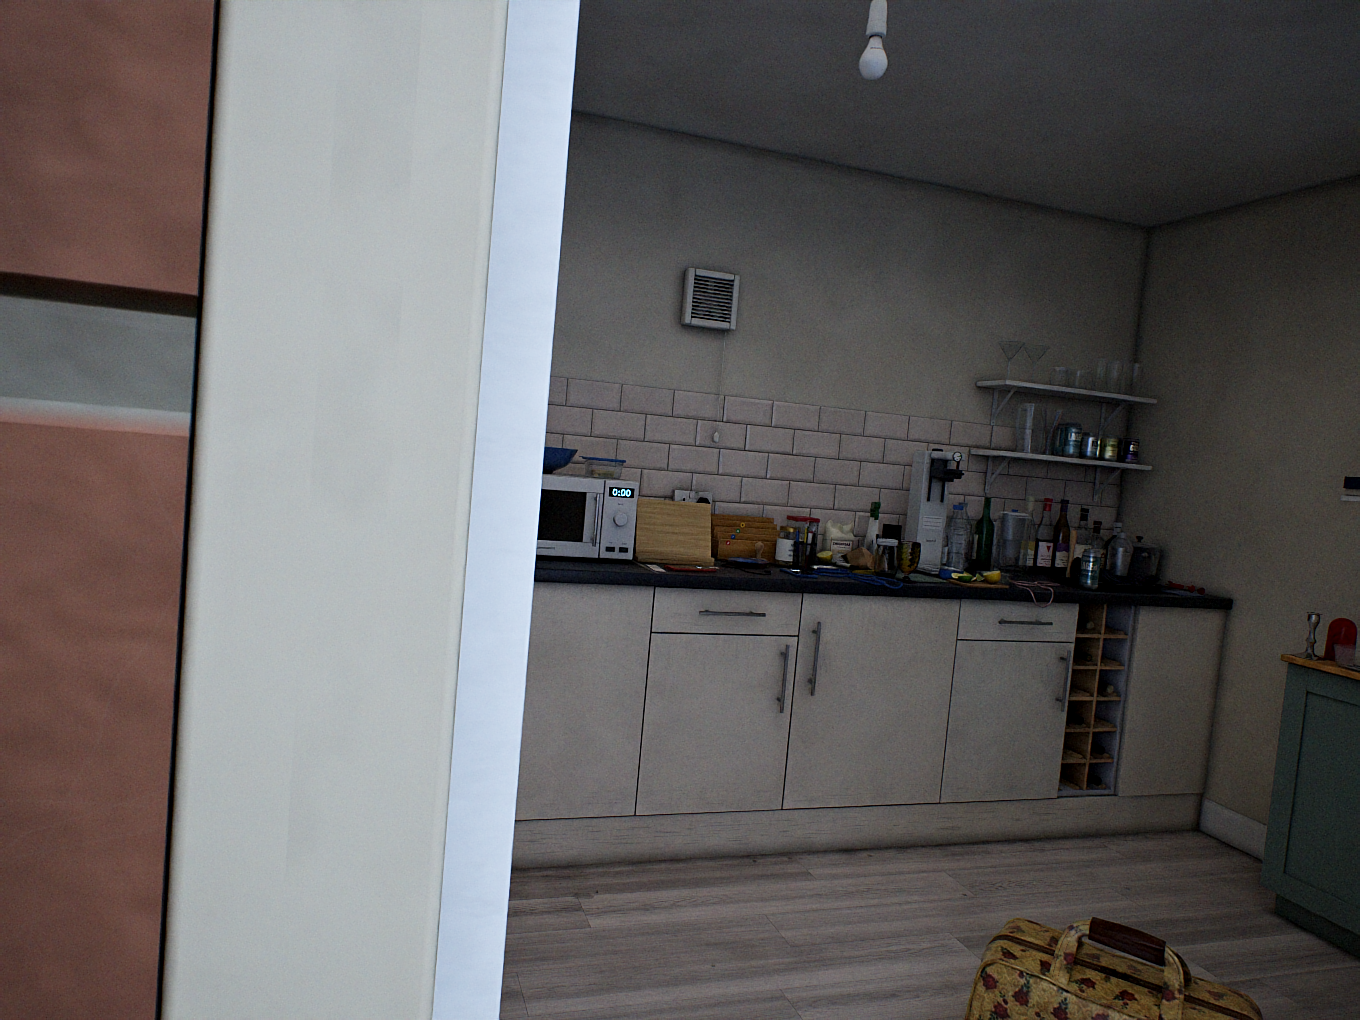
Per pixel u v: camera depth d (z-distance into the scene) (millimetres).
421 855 80
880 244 3641
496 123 78
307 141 73
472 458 80
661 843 2916
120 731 72
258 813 76
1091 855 3263
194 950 75
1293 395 3357
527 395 305
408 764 79
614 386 3349
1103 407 4033
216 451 73
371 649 77
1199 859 3312
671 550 3148
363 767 78
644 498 3419
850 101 2932
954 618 3176
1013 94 2772
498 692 310
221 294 72
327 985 79
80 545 70
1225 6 2177
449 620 79
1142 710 3467
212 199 71
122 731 72
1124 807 3488
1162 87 2636
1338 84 2523
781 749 3011
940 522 3576
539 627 2731
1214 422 3664
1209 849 3416
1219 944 2688
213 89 72
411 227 76
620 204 3310
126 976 74
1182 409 3812
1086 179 3471
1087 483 4037
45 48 67
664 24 2518
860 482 3691
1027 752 3318
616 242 3316
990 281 3810
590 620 2778
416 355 77
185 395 72
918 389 3746
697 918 2573
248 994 77
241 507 74
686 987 2234
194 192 71
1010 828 3332
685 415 3441
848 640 3055
